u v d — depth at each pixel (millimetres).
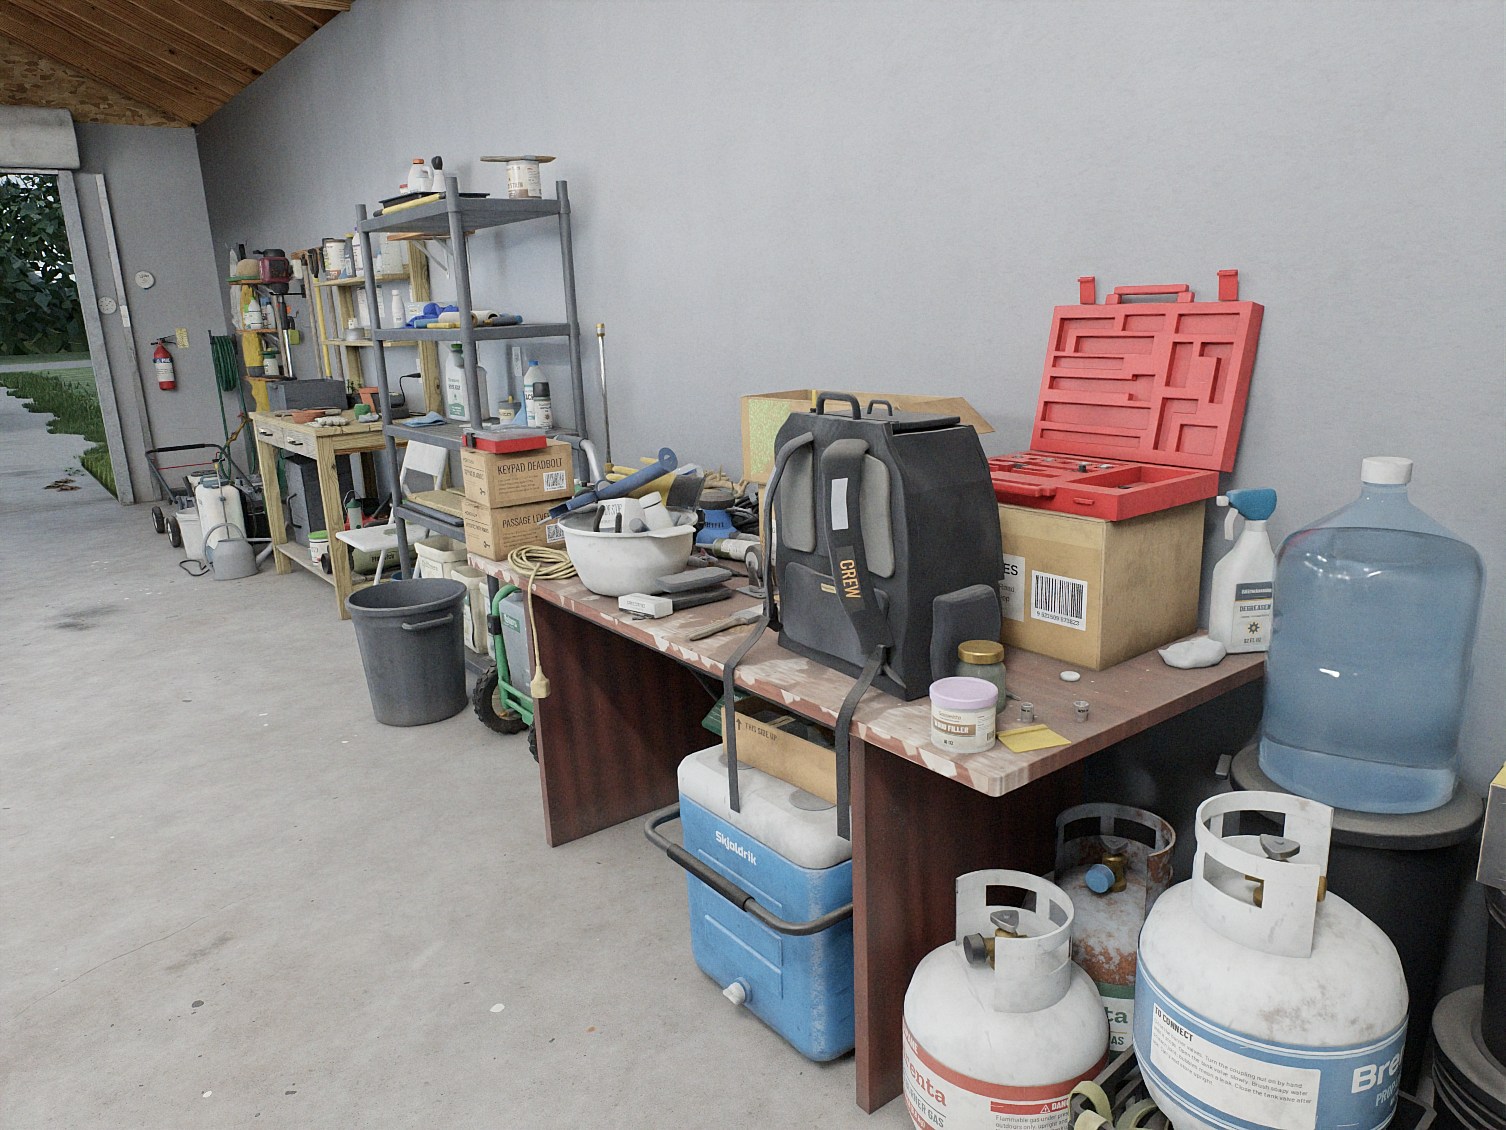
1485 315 1560
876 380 2611
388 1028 2069
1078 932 1746
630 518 2278
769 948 1895
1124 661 1778
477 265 4373
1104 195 2021
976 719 1440
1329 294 1728
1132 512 1689
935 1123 1581
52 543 6839
